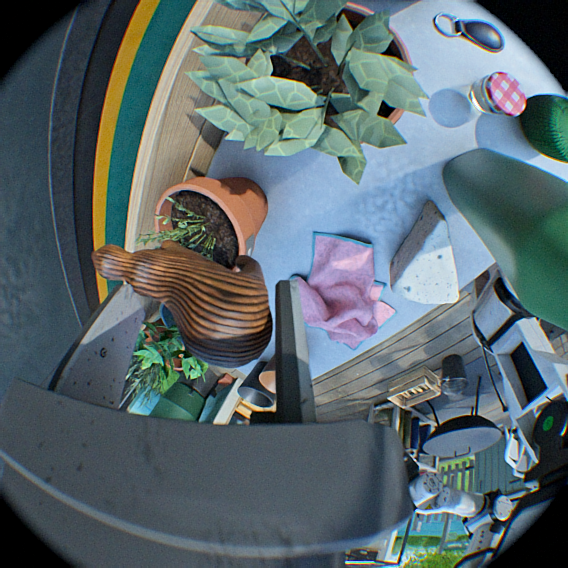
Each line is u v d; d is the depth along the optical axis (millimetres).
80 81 113
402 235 287
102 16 70
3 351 185
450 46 124
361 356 1618
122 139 229
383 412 1813
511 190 99
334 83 142
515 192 95
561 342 893
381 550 1752
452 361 1273
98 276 375
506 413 1446
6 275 160
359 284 347
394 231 288
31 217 165
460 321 1167
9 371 206
